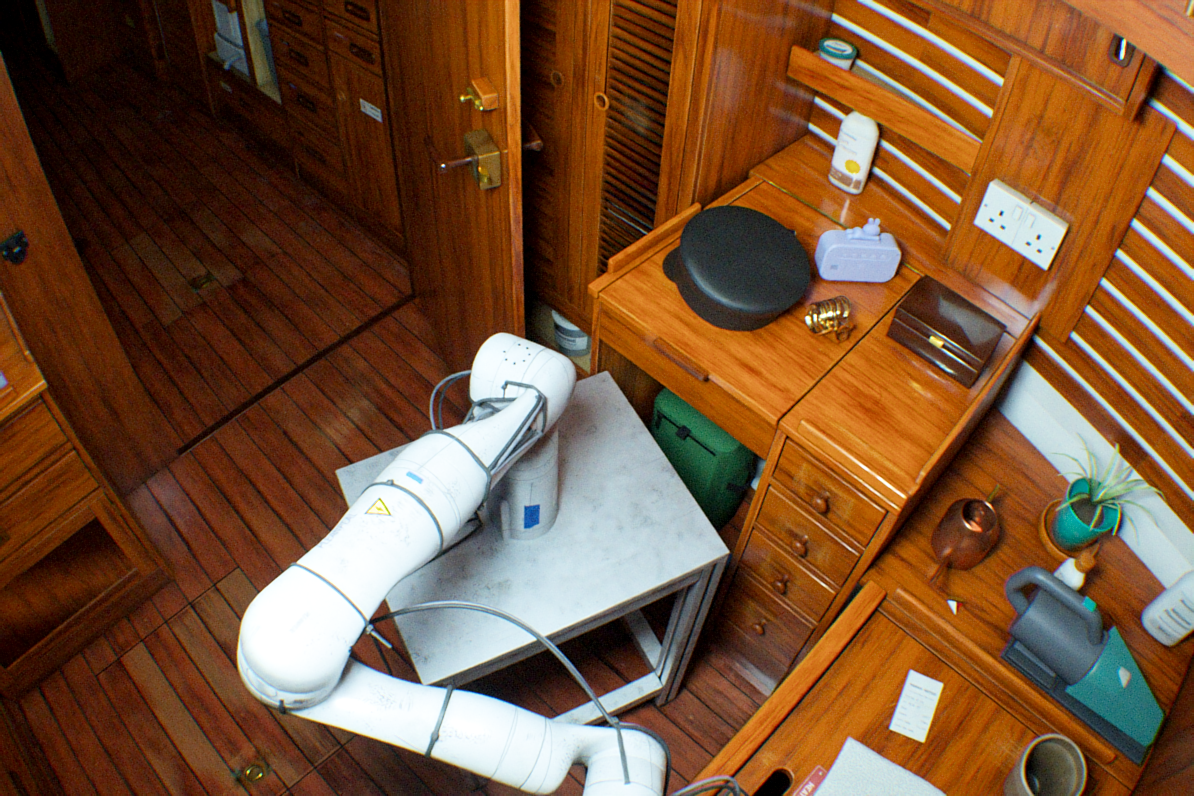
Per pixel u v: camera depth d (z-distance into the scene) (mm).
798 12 1319
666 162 1424
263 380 2148
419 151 1695
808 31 1384
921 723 1088
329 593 646
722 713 1645
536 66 1523
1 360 1228
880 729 1086
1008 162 1187
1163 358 1119
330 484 1958
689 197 1435
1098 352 1238
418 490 750
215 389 2123
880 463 1120
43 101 3166
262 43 2451
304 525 1882
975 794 1016
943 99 1306
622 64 1359
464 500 785
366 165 2284
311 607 629
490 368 924
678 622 1357
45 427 1267
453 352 2028
